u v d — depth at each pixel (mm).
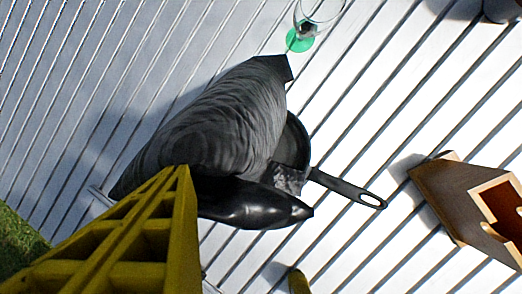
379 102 412
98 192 550
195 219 80
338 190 396
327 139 437
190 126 117
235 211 99
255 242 493
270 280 486
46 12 557
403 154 411
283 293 482
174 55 492
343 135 439
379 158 420
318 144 442
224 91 198
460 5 374
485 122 380
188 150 99
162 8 497
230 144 125
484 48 372
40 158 599
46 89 576
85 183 588
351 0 419
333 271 455
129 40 513
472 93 381
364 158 426
